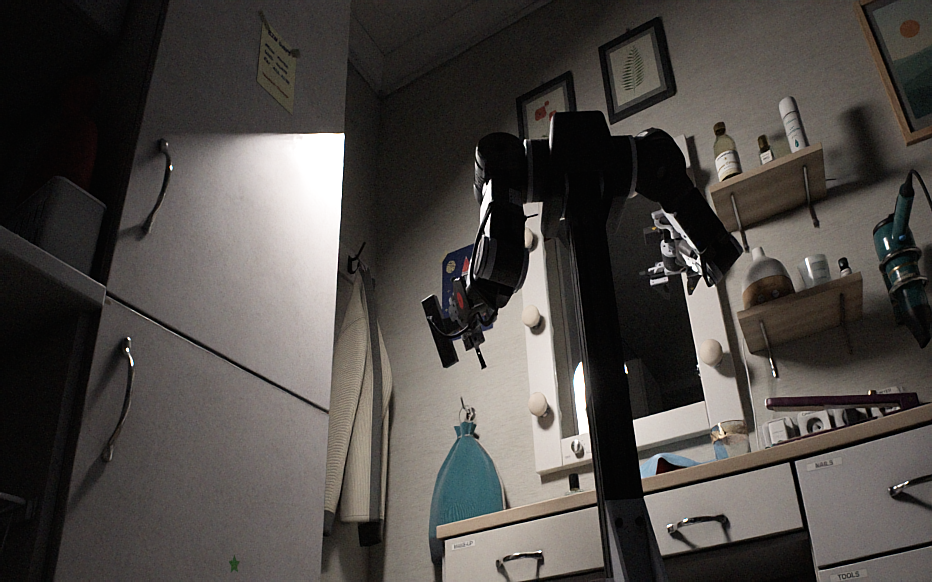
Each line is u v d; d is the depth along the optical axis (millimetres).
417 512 2116
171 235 1066
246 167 1266
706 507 1255
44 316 919
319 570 1201
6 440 904
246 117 1299
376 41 2825
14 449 884
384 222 2654
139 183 1029
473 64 2702
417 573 2042
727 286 1852
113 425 898
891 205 1697
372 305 2256
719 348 1708
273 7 1462
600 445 998
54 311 911
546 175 1178
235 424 1100
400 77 2894
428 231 2513
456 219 2461
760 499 1212
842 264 1562
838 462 1165
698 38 2184
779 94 1968
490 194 1127
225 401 1092
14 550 800
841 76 1885
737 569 1364
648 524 930
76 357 890
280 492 1157
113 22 1216
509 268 1050
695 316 1831
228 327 1134
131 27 1218
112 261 954
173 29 1167
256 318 1200
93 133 1005
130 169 1020
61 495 822
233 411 1102
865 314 1644
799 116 1733
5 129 1347
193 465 1006
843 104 1855
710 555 1242
